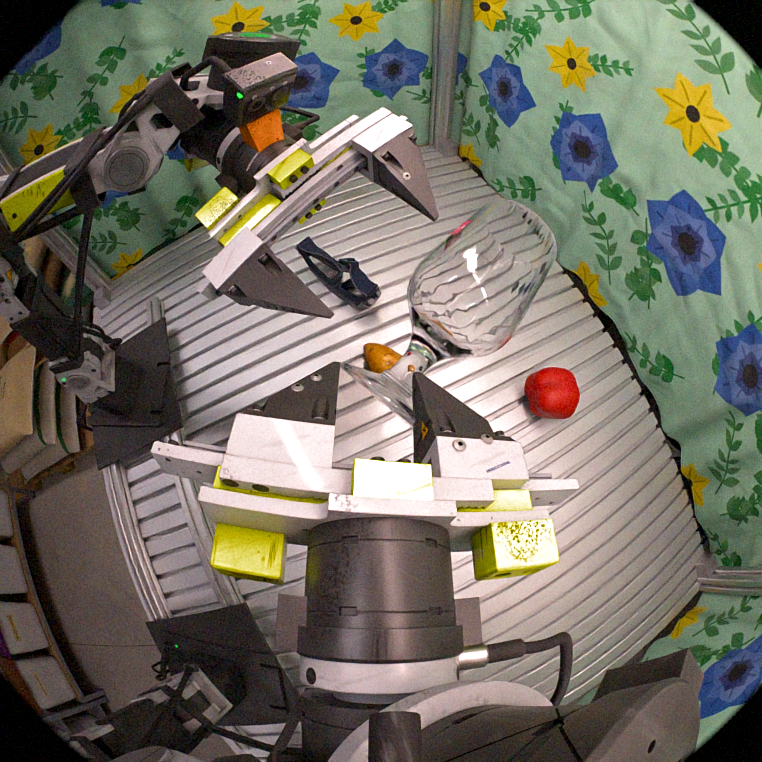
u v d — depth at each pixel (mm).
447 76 550
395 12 393
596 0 161
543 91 400
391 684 72
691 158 235
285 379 550
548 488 152
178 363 571
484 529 125
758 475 272
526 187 613
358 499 112
